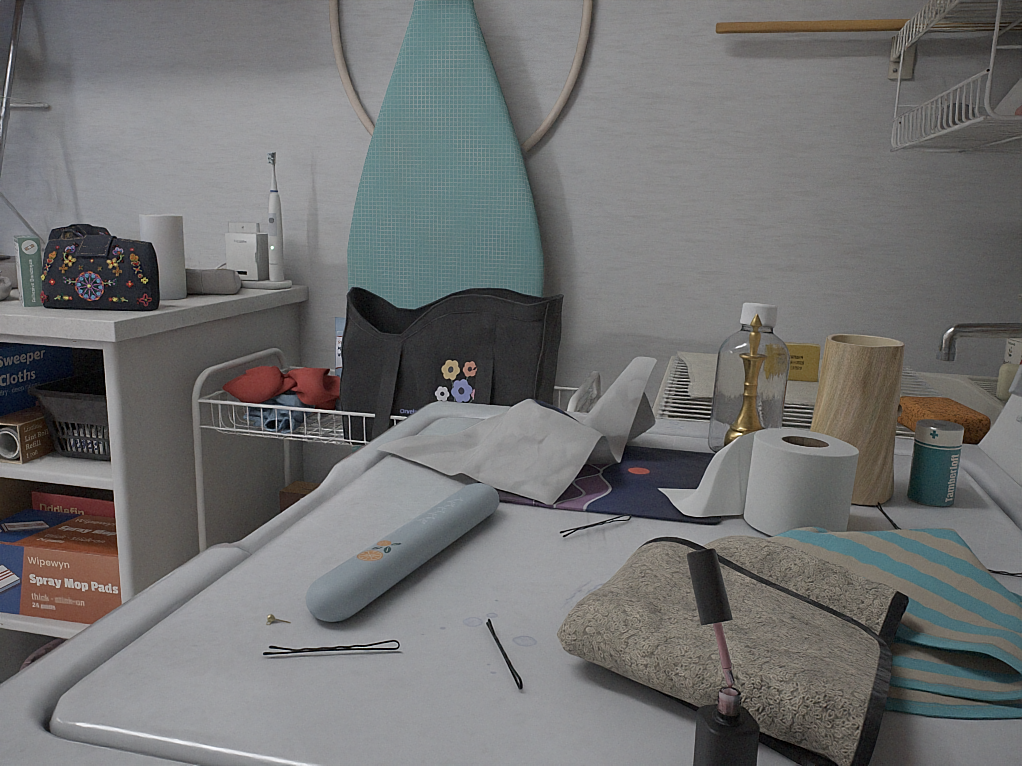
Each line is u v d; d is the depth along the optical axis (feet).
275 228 5.411
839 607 1.439
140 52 5.713
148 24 5.660
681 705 1.244
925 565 1.542
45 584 4.523
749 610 1.332
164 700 1.224
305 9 5.396
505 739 1.155
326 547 1.773
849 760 1.059
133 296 4.225
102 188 5.980
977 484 2.337
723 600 1.065
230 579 1.620
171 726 1.167
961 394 4.517
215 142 5.715
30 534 4.631
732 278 5.118
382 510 1.992
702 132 4.996
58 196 6.074
